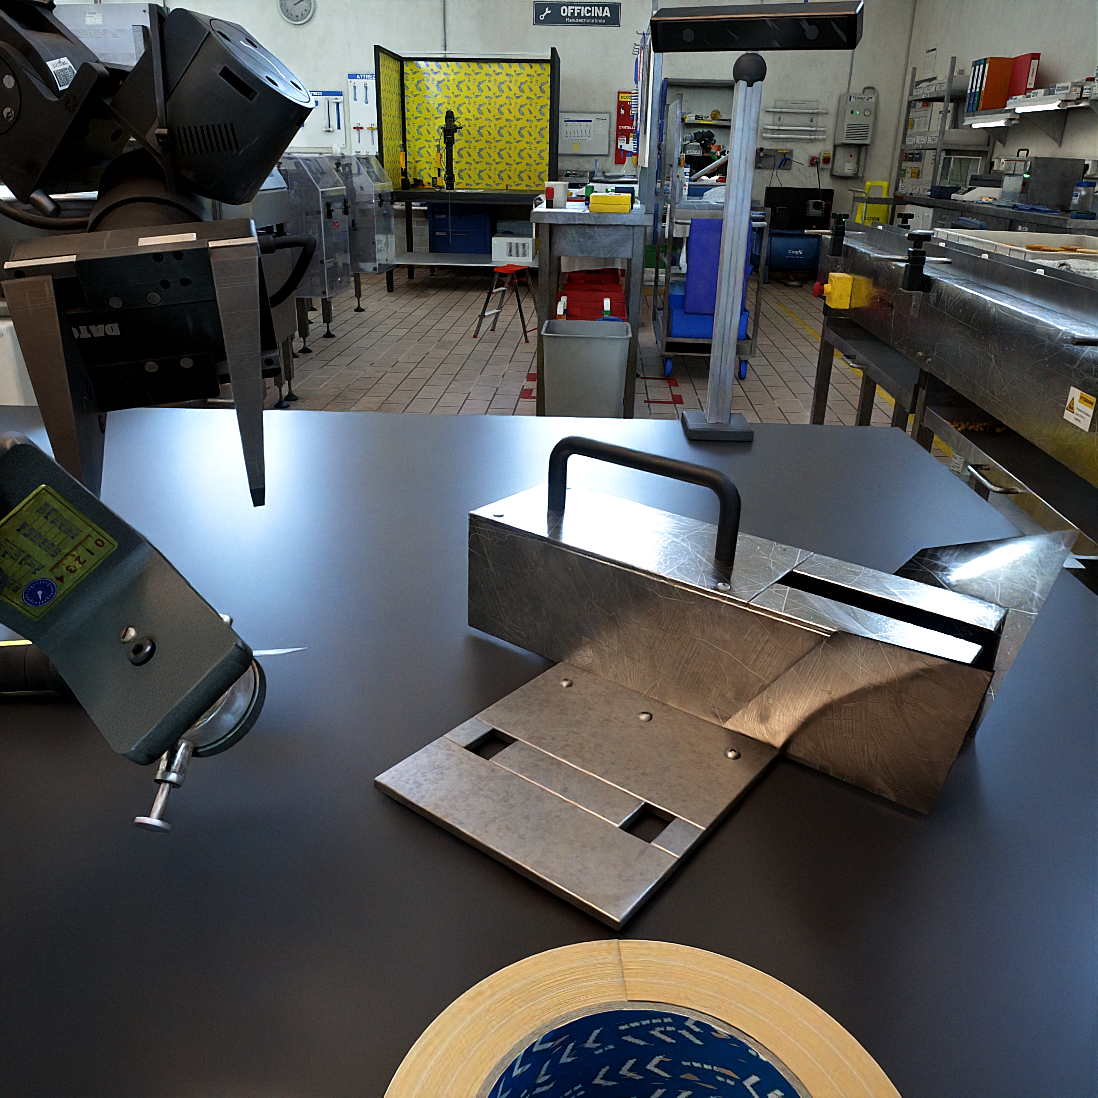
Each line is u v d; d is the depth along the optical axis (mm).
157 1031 264
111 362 386
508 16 8123
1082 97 4612
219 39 390
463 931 303
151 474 716
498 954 295
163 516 636
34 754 384
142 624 303
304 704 425
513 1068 206
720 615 392
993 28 6244
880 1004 279
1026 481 1432
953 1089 252
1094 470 1119
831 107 8274
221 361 410
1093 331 1180
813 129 8318
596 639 440
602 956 233
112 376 389
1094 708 435
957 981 287
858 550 607
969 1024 272
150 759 284
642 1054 225
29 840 336
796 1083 200
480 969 289
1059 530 1206
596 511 477
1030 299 1415
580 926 306
